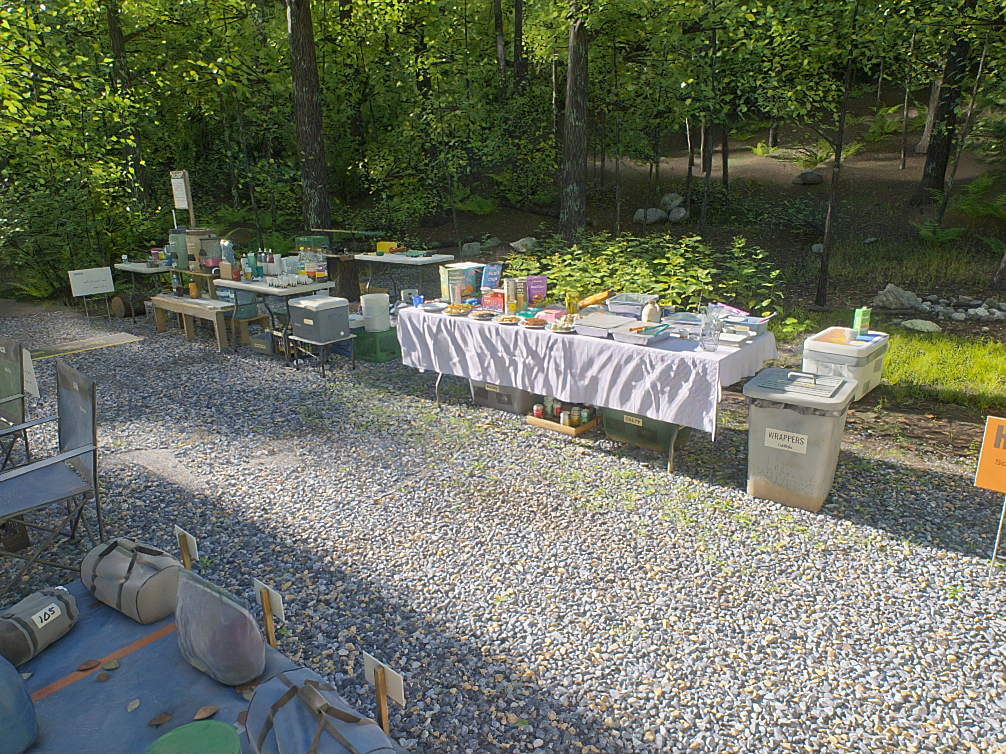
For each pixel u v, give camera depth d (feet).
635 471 12.800
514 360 14.321
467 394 17.697
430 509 11.611
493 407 16.461
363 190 64.911
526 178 52.425
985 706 7.130
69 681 7.099
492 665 7.903
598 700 7.313
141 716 6.621
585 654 7.999
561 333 13.482
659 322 13.647
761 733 6.850
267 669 7.221
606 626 8.303
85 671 7.239
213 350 22.971
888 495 11.706
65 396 10.238
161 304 25.099
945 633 8.221
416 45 51.488
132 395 18.261
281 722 5.798
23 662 7.368
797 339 22.260
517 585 9.426
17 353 11.543
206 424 16.047
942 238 36.908
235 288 21.633
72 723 6.566
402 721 7.130
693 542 10.389
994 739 6.685
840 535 10.496
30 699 6.294
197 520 11.472
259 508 11.864
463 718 7.116
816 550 10.069
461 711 7.242
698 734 6.848
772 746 6.688
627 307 13.981
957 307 26.492
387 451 14.134
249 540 10.724
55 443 15.036
